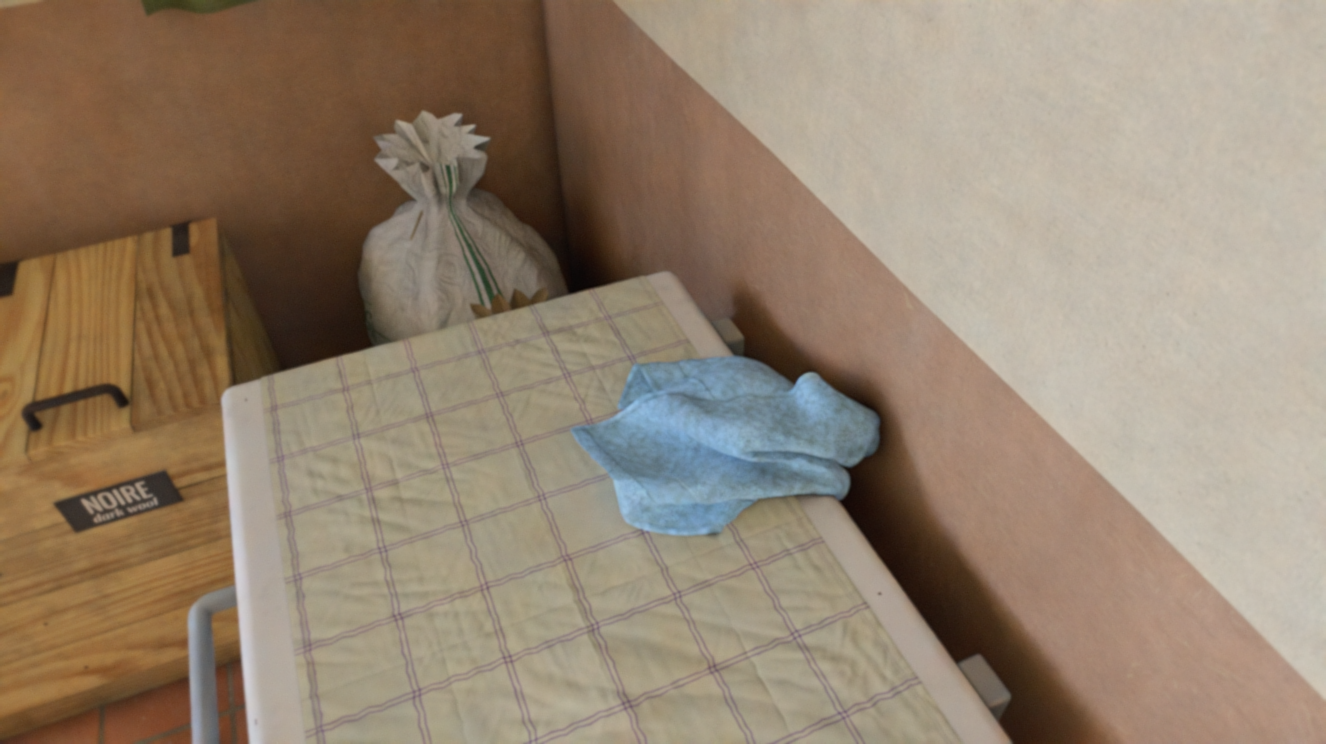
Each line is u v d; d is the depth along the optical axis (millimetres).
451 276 1479
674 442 880
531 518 818
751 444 819
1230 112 446
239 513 828
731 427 827
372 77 1600
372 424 909
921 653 715
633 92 1297
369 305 1671
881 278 808
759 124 950
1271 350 463
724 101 1015
